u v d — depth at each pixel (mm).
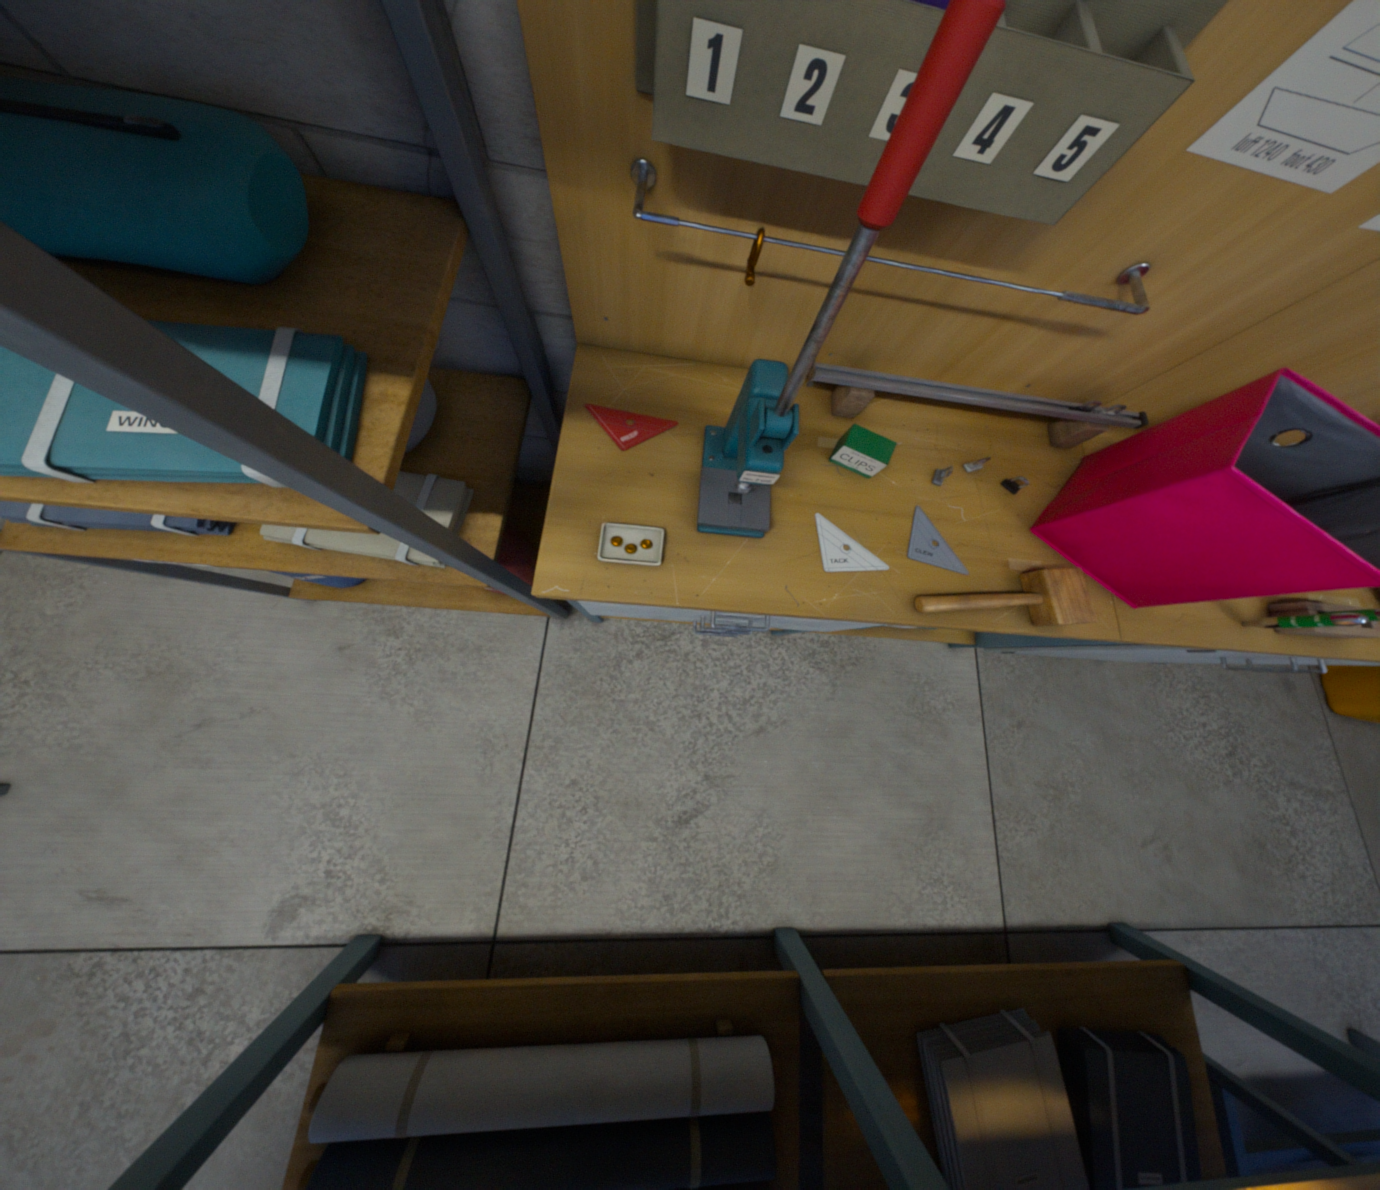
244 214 407
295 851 1195
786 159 402
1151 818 1580
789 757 1453
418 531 445
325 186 517
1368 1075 941
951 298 626
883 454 723
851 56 331
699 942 1275
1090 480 772
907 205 505
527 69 421
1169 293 596
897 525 761
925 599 703
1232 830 1613
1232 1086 1255
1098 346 697
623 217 539
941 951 1363
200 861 1160
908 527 763
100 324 178
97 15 402
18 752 1166
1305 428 634
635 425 735
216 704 1259
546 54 396
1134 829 1560
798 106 362
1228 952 1491
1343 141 422
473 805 1285
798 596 698
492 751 1330
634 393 755
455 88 422
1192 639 787
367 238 506
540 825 1296
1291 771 1717
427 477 754
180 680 1262
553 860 1277
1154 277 574
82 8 398
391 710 1320
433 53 384
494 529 795
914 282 604
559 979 1046
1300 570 567
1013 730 1594
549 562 654
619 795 1348
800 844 1386
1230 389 777
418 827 1251
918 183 415
